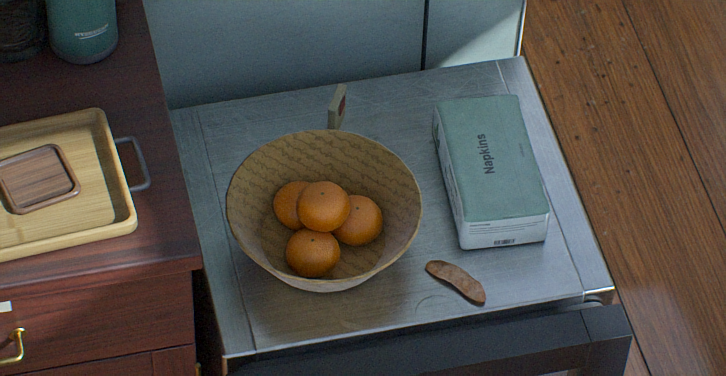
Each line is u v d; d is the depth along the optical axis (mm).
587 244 2366
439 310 2298
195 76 2501
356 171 2377
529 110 2494
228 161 2424
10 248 2079
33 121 2189
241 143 2442
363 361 2255
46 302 2128
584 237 2372
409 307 2299
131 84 2255
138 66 2272
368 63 2560
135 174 2173
